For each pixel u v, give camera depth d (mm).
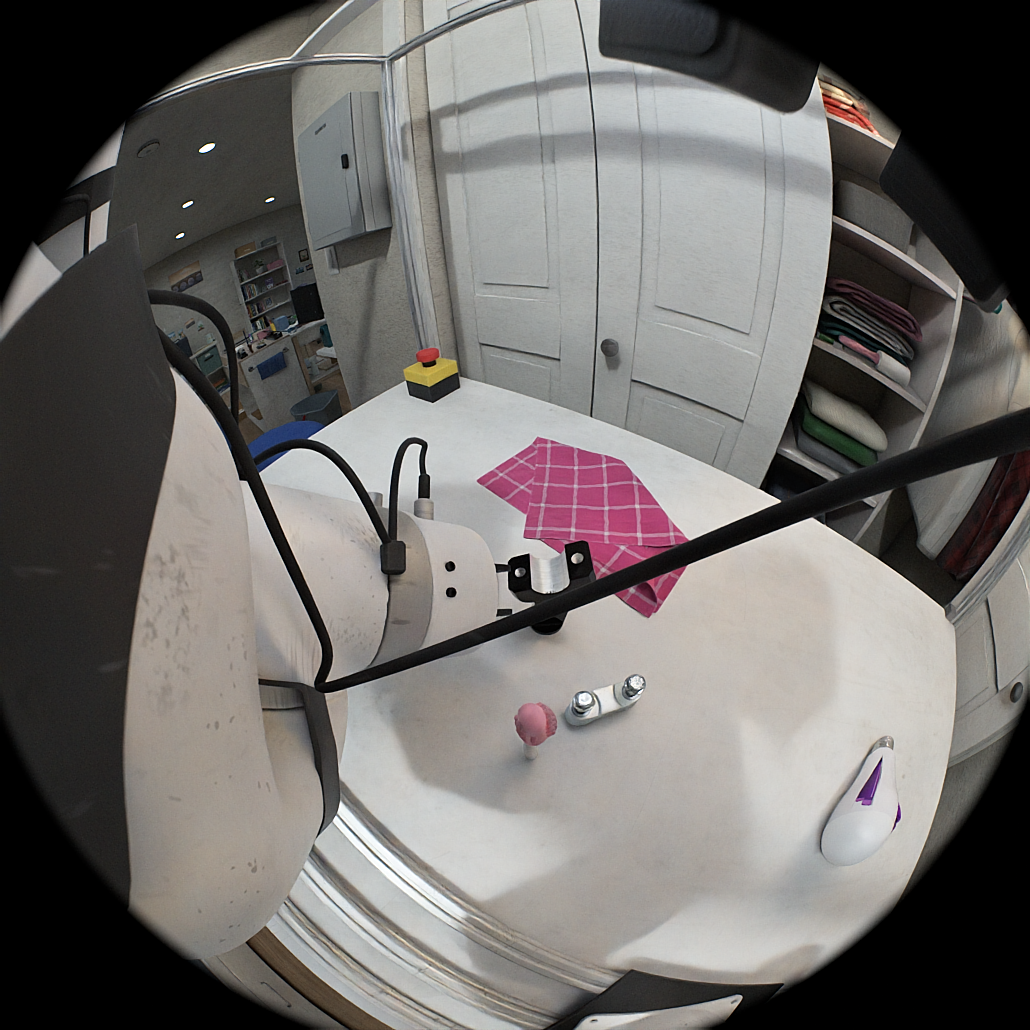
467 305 711
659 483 408
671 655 263
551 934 109
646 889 129
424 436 507
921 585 521
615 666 263
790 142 134
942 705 115
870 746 145
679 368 522
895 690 169
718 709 223
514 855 163
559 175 391
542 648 280
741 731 205
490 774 210
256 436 2495
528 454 457
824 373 752
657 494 395
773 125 129
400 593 128
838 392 747
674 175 297
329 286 889
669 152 269
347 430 545
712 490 394
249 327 3614
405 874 138
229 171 1003
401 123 359
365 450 497
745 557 322
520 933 111
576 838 169
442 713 245
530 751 170
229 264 2889
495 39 163
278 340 1938
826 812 122
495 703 250
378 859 144
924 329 302
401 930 108
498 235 546
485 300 674
